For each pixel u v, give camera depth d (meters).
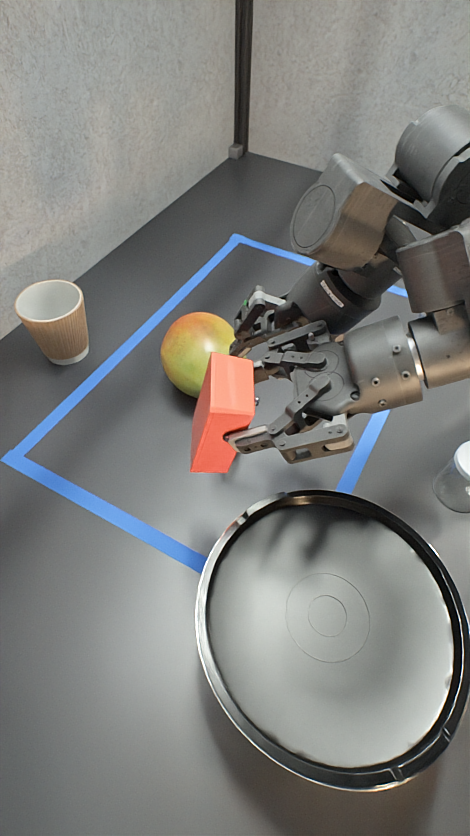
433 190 0.356
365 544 0.491
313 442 0.372
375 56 1.007
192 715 0.500
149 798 0.463
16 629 0.549
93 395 0.763
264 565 0.477
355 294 0.447
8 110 0.689
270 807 0.460
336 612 0.451
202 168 1.181
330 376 0.405
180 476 0.674
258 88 1.163
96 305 0.896
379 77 1.026
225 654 0.425
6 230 0.760
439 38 0.948
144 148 0.966
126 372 0.794
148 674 0.523
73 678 0.520
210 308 0.896
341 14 0.994
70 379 0.783
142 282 0.940
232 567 0.473
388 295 0.925
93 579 0.585
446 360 0.362
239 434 0.411
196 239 1.033
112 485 0.664
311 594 0.461
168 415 0.740
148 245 1.017
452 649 0.428
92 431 0.720
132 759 0.479
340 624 0.445
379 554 0.485
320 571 0.475
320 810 0.460
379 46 0.994
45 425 0.725
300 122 1.168
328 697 0.409
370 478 0.676
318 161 1.213
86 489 0.660
